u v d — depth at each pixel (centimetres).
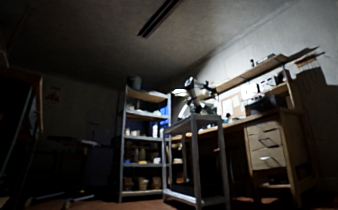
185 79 432.2
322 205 128.5
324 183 163.8
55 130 367.1
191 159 249.0
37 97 75.6
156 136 284.2
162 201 217.1
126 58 380.4
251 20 306.1
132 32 312.7
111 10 266.4
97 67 405.1
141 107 535.2
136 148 273.6
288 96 236.0
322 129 189.3
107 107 472.3
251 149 185.4
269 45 283.7
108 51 354.9
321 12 229.5
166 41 340.6
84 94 447.9
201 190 160.7
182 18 293.1
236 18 300.2
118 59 381.8
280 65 248.3
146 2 260.1
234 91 311.7
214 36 337.1
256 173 177.4
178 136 281.9
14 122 54.2
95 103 456.4
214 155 300.5
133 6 264.1
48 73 408.2
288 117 190.2
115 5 259.1
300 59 229.1
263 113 185.7
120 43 336.1
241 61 319.1
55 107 388.3
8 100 56.3
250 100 246.5
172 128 224.1
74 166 358.2
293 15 263.6
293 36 255.1
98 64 394.3
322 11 228.6
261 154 174.8
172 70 435.6
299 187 144.2
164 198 210.0
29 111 66.4
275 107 181.6
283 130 166.1
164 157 238.7
